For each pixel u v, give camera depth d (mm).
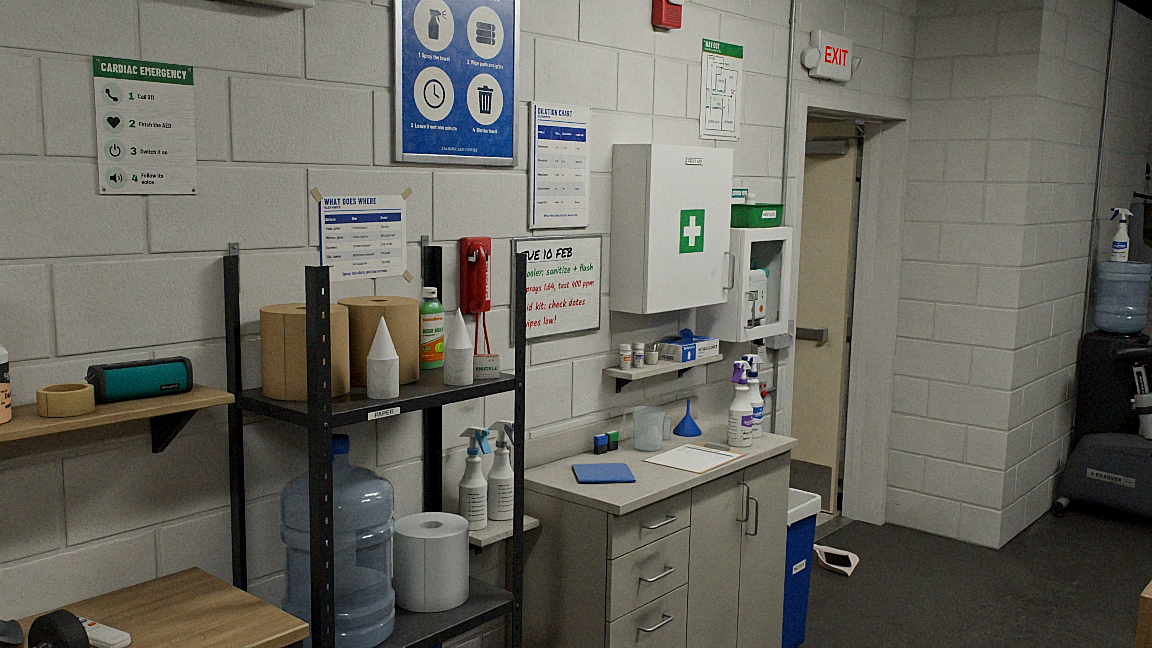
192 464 2314
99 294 2112
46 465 2069
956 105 4983
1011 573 4761
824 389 5500
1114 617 4300
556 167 3129
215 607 2122
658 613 3084
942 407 5172
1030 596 4498
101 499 2162
